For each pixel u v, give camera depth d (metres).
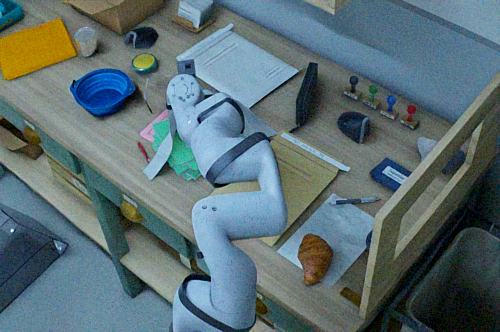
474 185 1.834
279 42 2.239
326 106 2.035
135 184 1.868
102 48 2.261
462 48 1.794
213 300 1.265
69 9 2.420
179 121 1.508
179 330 1.301
